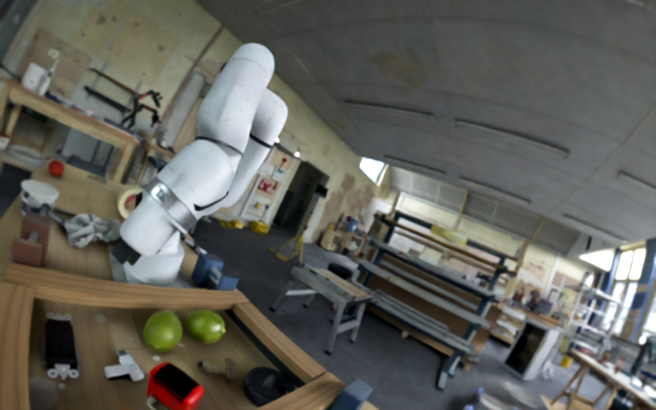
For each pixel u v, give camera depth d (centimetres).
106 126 143.8
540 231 680.9
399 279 240.5
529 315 378.5
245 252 344.9
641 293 281.8
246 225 525.4
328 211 761.9
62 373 11.6
